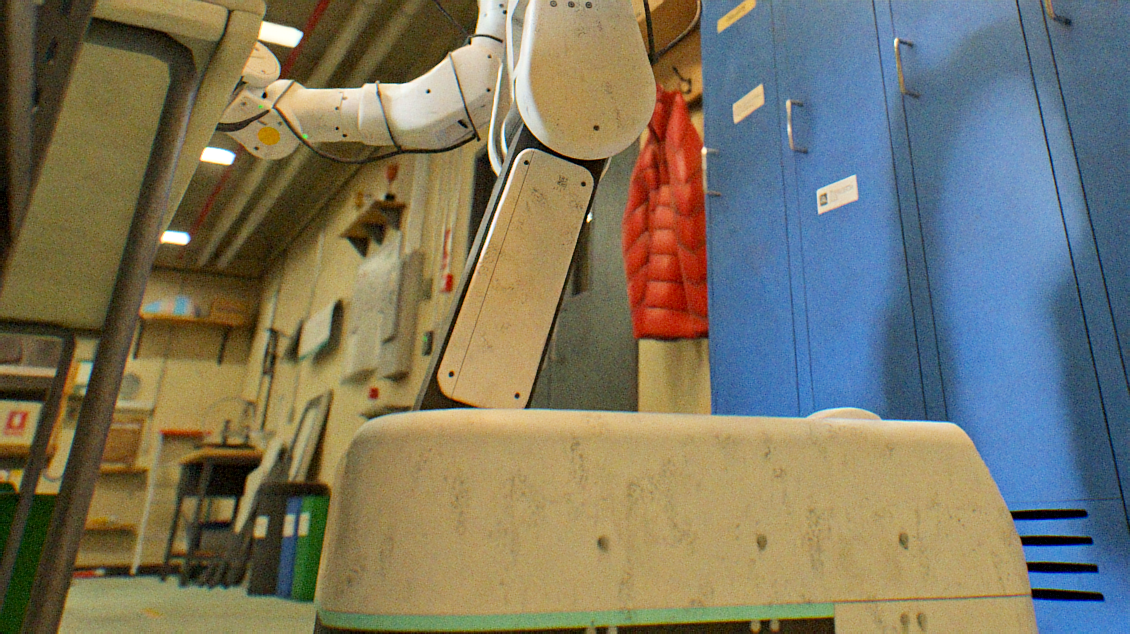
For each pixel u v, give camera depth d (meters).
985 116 1.488
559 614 0.676
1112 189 1.267
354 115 1.347
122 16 0.832
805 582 0.743
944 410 1.417
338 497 0.821
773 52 2.042
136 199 1.357
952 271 1.469
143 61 0.967
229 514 8.780
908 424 0.845
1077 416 1.231
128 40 0.876
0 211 0.630
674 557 0.720
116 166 1.237
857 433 0.817
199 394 9.715
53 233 1.502
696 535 0.732
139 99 1.050
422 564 0.680
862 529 0.778
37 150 0.659
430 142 1.385
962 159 1.507
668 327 2.728
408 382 5.188
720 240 2.041
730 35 2.213
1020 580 0.809
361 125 1.342
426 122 1.328
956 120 1.538
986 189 1.450
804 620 0.734
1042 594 1.390
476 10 5.817
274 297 9.549
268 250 10.640
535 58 1.041
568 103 1.029
